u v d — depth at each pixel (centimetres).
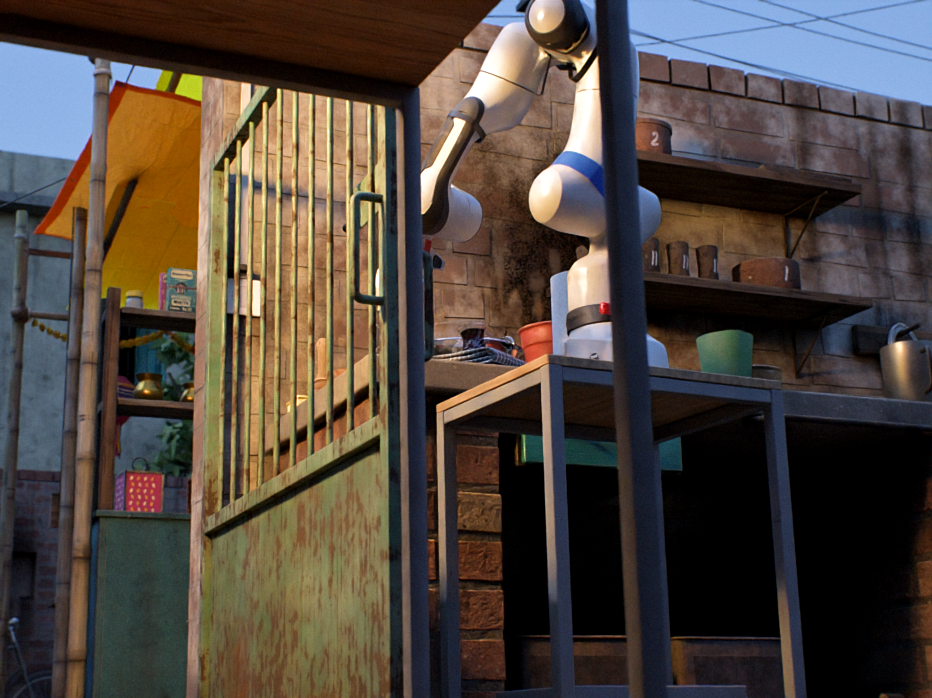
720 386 233.1
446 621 239.9
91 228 464.6
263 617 263.1
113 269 650.8
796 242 387.0
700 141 389.4
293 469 247.9
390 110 219.4
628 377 123.0
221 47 166.9
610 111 129.4
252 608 270.4
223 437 302.9
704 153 389.0
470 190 358.2
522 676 261.8
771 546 359.0
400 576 202.1
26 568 1082.3
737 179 368.4
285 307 331.2
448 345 310.1
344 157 346.5
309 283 251.9
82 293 603.9
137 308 466.4
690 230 381.2
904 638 311.9
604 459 274.8
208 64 166.8
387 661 199.2
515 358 290.2
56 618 568.9
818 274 394.4
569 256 364.2
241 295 326.9
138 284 666.6
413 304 170.3
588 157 247.4
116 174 567.6
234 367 296.8
